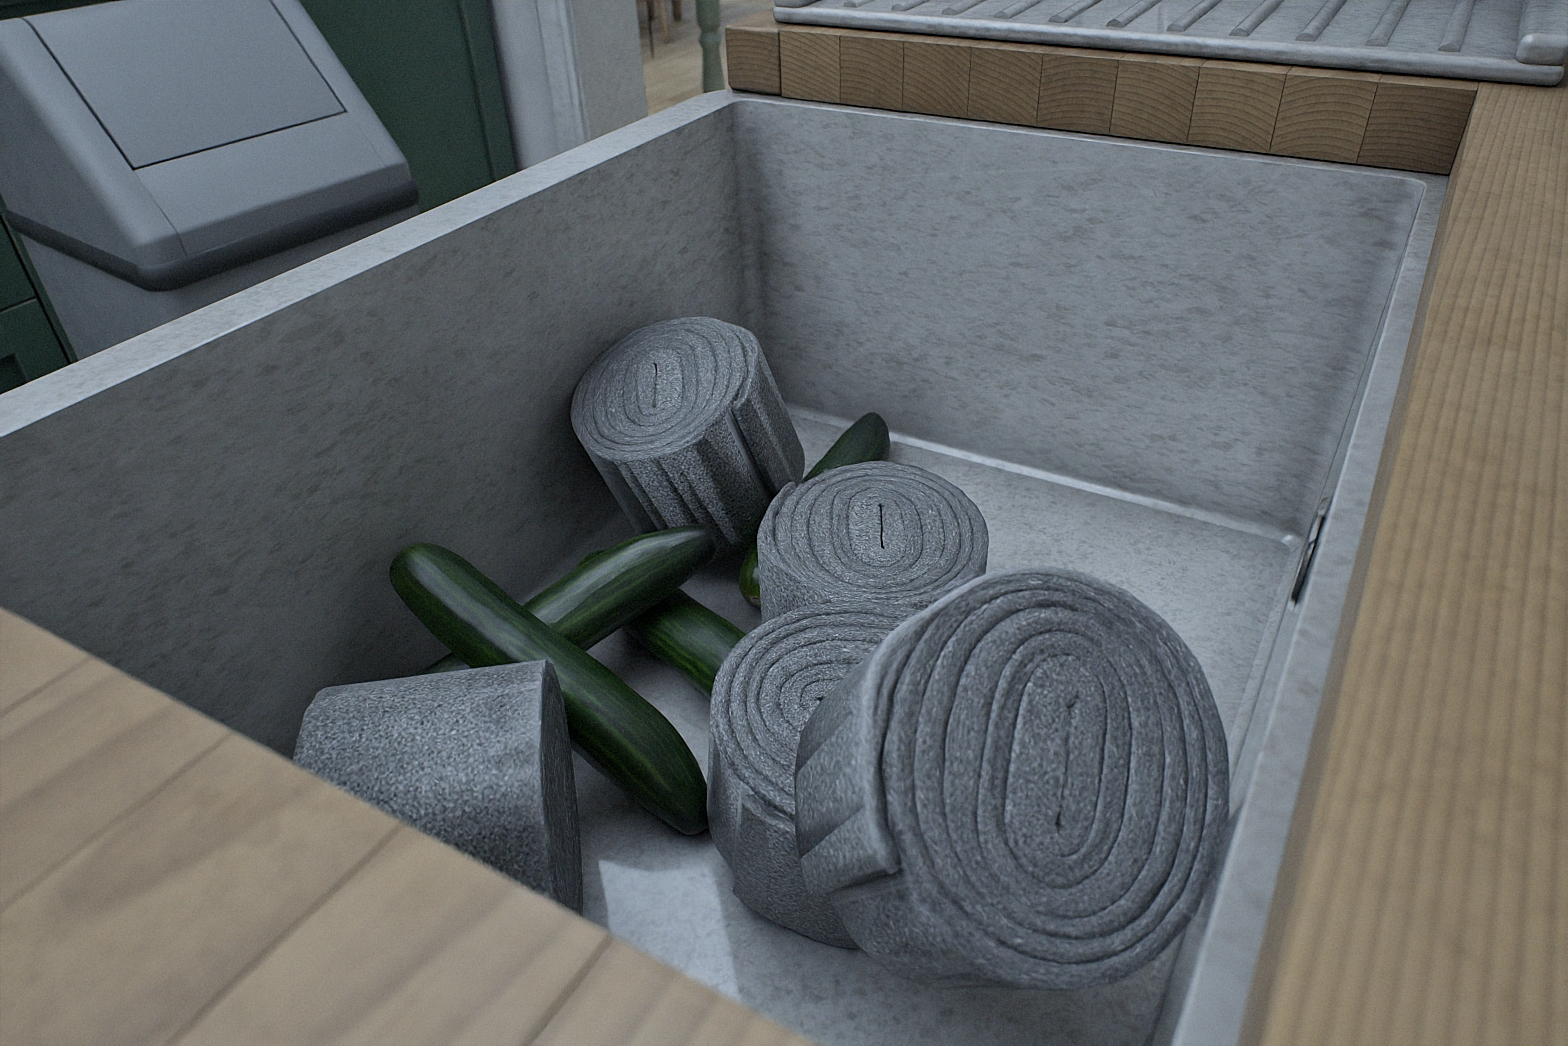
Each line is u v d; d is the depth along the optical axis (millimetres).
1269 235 578
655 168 638
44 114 1117
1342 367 594
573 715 484
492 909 160
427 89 2087
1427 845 164
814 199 707
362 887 164
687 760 487
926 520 534
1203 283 609
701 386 585
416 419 526
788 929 451
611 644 600
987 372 708
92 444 393
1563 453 252
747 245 747
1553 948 150
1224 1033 183
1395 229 546
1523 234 361
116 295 1234
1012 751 305
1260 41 556
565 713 482
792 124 687
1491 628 204
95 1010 149
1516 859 162
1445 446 256
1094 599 330
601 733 480
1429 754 179
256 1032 146
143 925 160
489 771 383
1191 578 632
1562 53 495
